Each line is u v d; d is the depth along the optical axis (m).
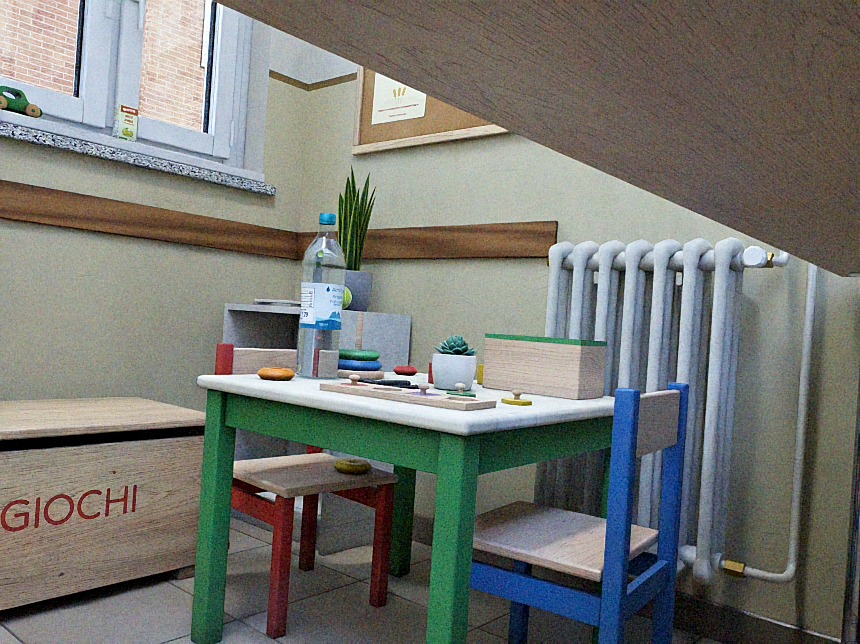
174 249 2.048
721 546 1.408
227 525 1.302
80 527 1.406
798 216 0.737
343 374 1.440
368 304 2.001
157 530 1.530
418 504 1.995
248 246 2.219
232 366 1.541
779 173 0.560
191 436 1.584
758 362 1.437
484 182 1.897
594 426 1.279
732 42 0.323
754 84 0.373
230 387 1.235
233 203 2.187
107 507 1.444
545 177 1.776
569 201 1.730
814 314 1.347
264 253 2.266
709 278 1.448
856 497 1.206
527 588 1.052
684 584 1.512
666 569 1.169
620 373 1.468
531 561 1.043
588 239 1.692
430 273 2.004
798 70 0.350
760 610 1.414
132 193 1.946
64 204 1.800
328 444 1.118
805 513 1.370
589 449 1.268
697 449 1.447
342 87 2.274
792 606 1.378
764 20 0.299
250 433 2.207
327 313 1.372
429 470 0.993
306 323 1.372
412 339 2.036
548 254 1.745
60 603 1.425
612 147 0.517
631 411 0.970
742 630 1.425
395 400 1.090
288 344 2.301
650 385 1.424
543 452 1.139
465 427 0.929
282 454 2.305
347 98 2.257
